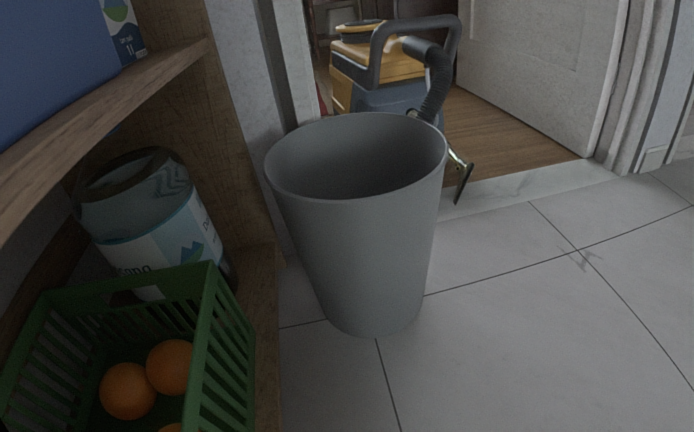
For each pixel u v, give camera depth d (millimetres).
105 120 149
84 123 130
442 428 368
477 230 660
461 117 1148
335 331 510
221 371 288
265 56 449
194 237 392
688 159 767
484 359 436
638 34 564
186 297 365
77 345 354
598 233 599
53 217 410
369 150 510
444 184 812
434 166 424
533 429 343
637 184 708
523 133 996
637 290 471
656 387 334
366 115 477
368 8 1791
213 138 453
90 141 134
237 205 530
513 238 627
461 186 766
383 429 378
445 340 472
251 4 390
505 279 548
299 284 601
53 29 139
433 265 599
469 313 504
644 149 702
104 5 242
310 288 590
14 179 85
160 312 374
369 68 609
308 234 350
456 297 534
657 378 343
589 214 649
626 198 672
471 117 1140
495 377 411
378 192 551
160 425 324
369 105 680
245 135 499
